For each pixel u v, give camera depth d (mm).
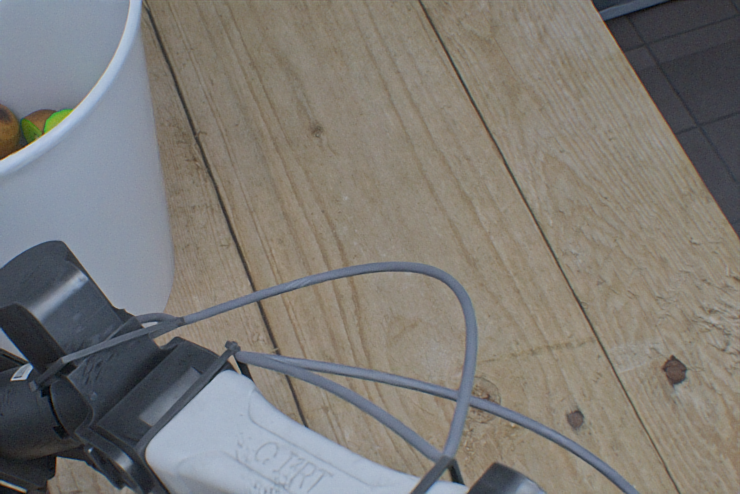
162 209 955
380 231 1093
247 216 1103
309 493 533
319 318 1052
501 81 1172
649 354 1029
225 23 1213
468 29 1204
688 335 1037
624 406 1007
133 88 789
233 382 617
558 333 1041
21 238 777
